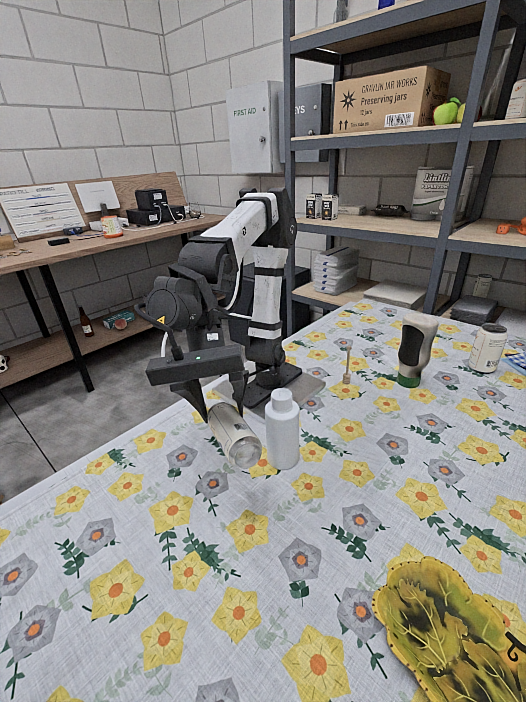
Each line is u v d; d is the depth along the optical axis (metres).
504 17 1.293
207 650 0.424
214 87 2.346
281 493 0.613
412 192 1.769
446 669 0.391
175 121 2.724
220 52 2.204
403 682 0.390
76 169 2.336
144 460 0.696
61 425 1.925
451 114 1.208
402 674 0.396
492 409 0.774
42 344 2.358
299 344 1.076
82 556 0.533
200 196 2.892
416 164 1.706
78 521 0.585
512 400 0.797
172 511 0.593
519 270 1.592
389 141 1.350
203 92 2.427
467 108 1.148
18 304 2.340
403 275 1.976
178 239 3.080
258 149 2.126
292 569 0.501
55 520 0.589
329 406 0.812
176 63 2.489
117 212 2.504
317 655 0.415
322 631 0.435
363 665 0.405
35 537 0.564
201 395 0.577
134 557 0.528
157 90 2.552
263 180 2.382
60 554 0.538
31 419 1.983
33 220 2.159
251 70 2.109
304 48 1.427
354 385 0.878
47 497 0.631
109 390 2.193
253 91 1.988
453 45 1.435
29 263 1.701
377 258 2.043
